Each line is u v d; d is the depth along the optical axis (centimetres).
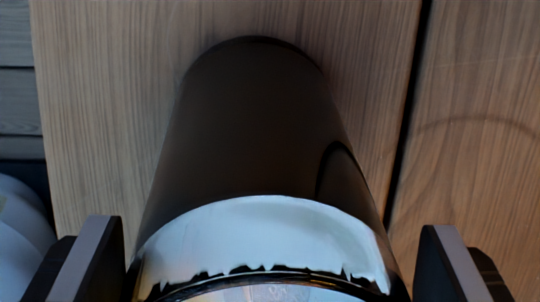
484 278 13.2
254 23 23.0
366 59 23.9
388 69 24.1
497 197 27.4
